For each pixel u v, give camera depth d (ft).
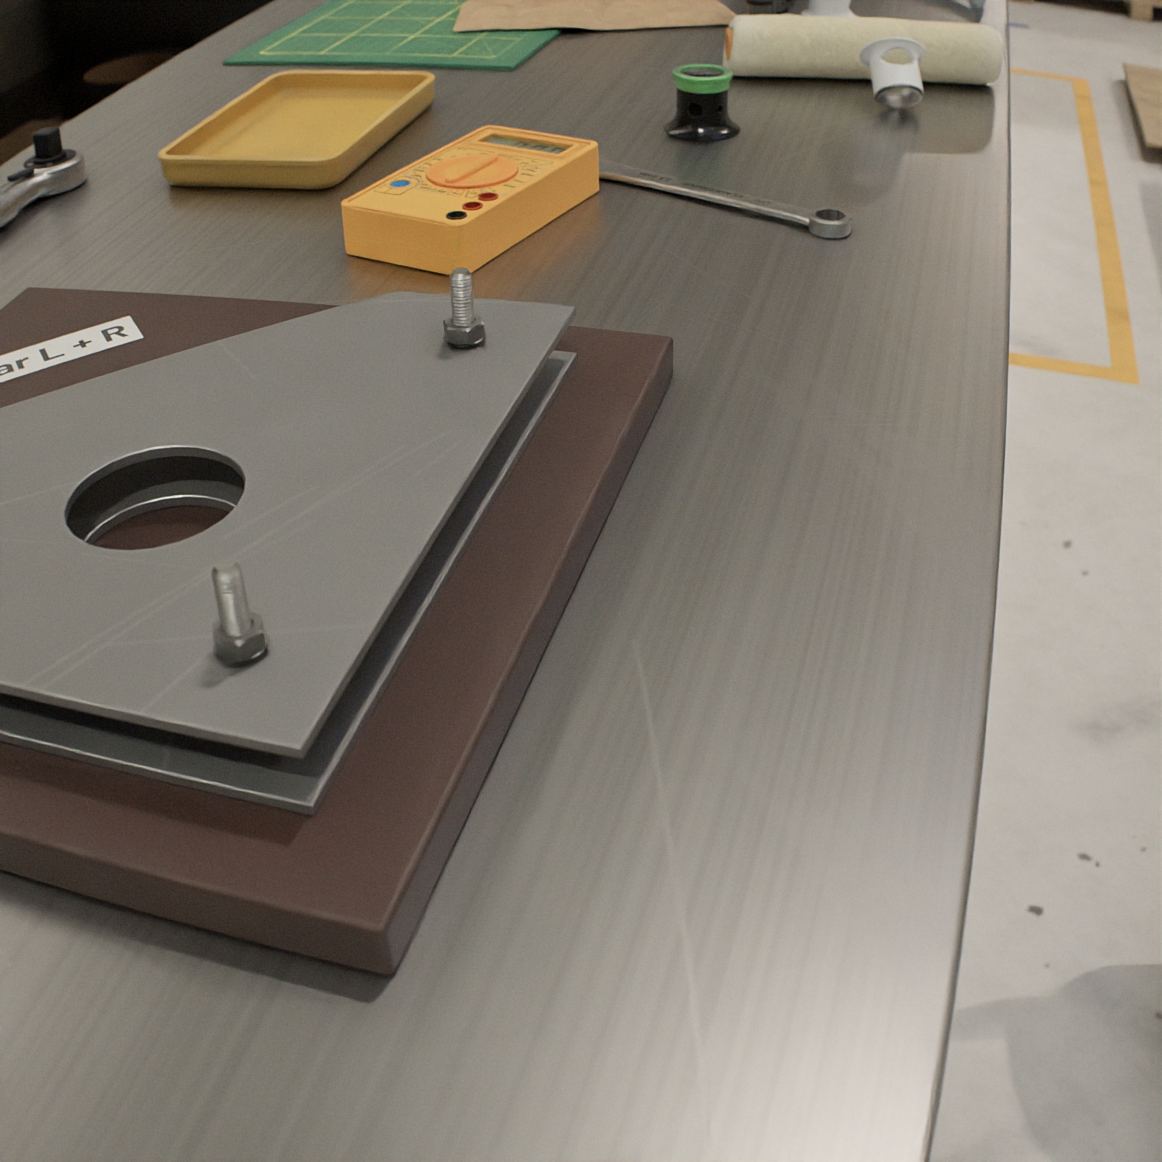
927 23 2.853
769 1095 1.005
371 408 1.544
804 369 1.873
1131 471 7.161
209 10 9.703
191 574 1.310
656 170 2.473
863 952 1.110
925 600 1.473
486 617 1.373
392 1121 0.993
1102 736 5.577
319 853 1.133
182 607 1.270
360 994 1.090
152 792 1.189
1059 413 7.641
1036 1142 4.089
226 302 1.955
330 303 2.071
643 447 1.723
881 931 1.127
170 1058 1.035
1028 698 5.784
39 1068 1.020
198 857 1.128
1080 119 11.891
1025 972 4.650
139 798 1.183
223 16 9.708
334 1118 0.995
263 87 2.813
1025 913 4.864
